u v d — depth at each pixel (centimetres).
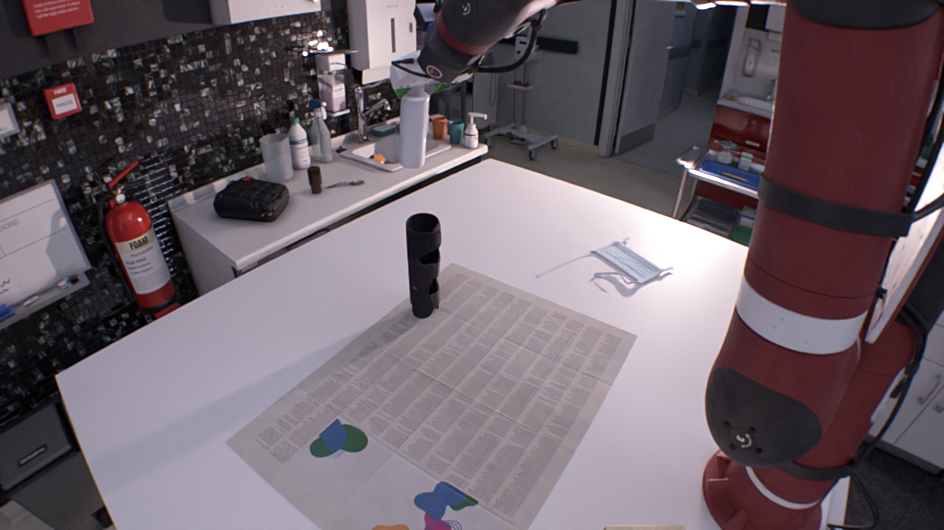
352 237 126.6
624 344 92.0
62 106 105.0
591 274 112.7
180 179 148.4
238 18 128.7
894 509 134.6
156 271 137.2
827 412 32.7
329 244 123.5
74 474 118.1
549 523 61.2
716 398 38.6
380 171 173.2
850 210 24.1
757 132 286.4
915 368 38.0
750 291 32.5
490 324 97.4
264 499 63.2
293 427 74.6
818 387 30.5
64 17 96.8
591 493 65.0
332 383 83.2
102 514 132.7
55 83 104.3
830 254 25.9
